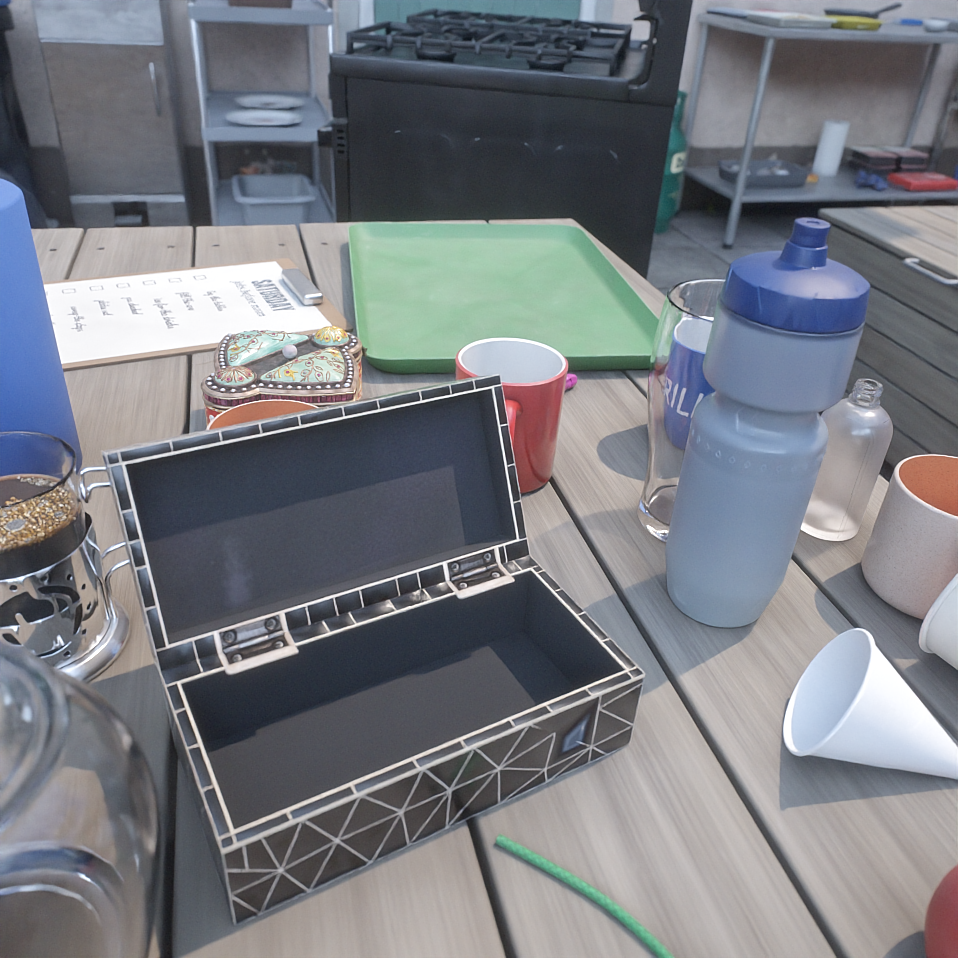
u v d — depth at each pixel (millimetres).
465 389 459
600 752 428
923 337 1966
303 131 2870
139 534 387
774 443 444
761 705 467
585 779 419
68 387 731
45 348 561
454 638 471
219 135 2810
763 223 4138
